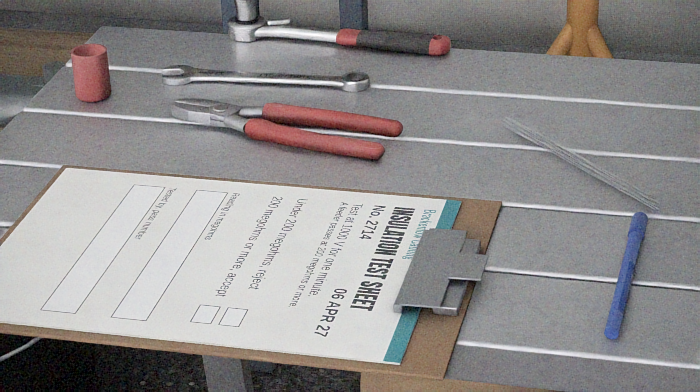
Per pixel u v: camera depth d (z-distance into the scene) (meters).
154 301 1.088
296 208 1.194
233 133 1.316
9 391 1.611
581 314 1.067
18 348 1.564
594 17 2.030
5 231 1.187
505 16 2.545
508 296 1.089
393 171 1.250
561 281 1.104
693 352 1.025
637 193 1.208
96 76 1.364
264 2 2.631
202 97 1.377
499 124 1.316
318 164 1.264
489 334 1.050
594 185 1.221
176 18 2.680
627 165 1.247
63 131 1.328
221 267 1.124
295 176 1.248
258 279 1.109
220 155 1.282
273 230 1.167
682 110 1.328
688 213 1.180
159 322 1.066
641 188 1.215
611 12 2.505
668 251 1.134
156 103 1.370
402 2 2.574
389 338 1.041
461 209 1.189
